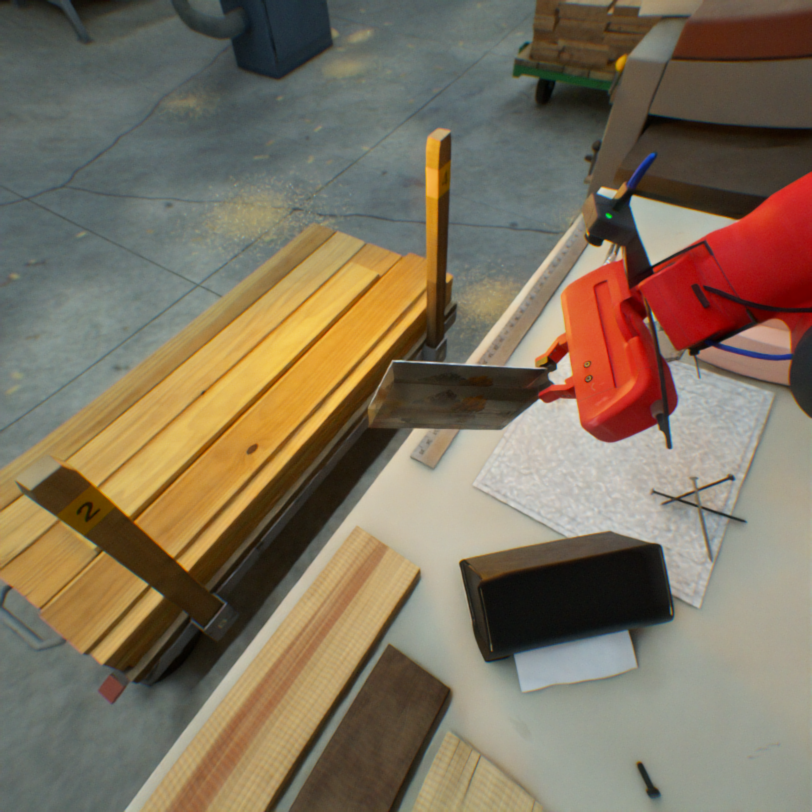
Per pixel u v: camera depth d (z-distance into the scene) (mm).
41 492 775
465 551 855
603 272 557
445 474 941
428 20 4422
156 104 3767
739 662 751
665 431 426
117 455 1494
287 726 702
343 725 699
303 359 1649
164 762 714
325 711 709
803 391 373
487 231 2766
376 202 2974
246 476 1406
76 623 1207
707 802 673
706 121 1490
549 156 3155
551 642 694
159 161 3331
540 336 1130
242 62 4032
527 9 4395
